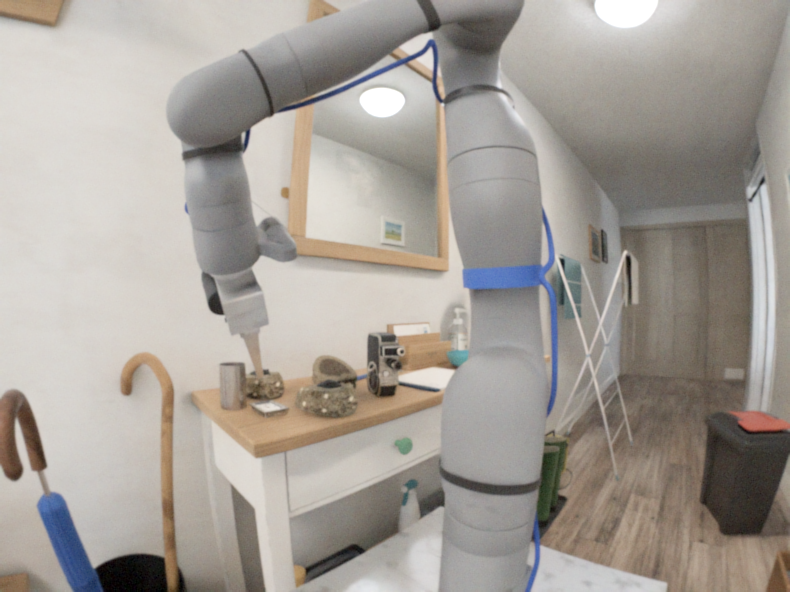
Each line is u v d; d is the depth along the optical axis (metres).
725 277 3.414
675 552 0.960
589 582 0.350
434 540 0.483
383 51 0.298
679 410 2.609
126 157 0.562
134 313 0.585
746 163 2.100
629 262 1.939
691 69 1.360
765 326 2.093
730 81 1.339
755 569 0.719
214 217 0.325
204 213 0.321
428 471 1.229
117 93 0.533
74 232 0.501
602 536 1.174
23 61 0.390
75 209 0.500
